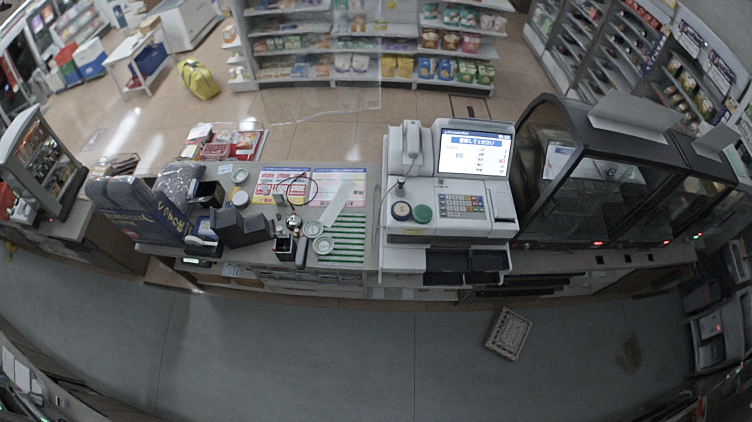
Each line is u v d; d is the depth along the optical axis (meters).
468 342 1.880
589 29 2.631
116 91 3.466
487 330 1.921
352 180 1.556
